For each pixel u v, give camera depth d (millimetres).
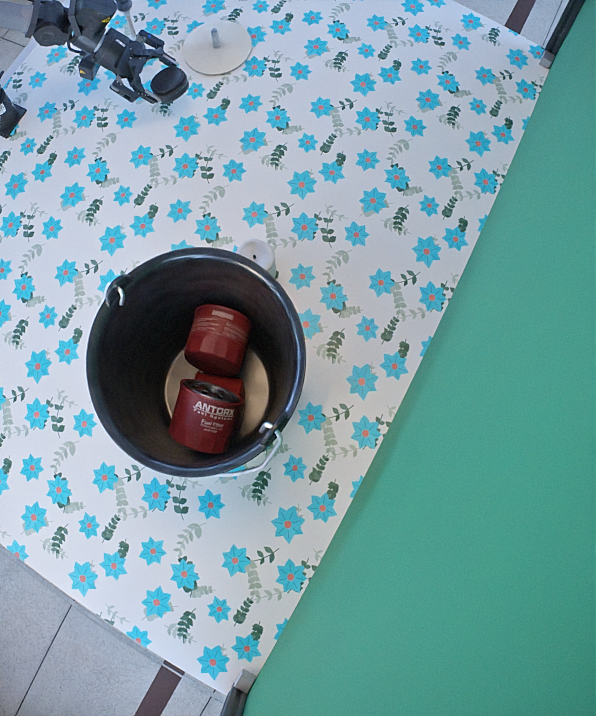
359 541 678
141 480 1036
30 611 1646
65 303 1105
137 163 1169
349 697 339
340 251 1131
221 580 1001
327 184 1161
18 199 1153
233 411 884
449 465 429
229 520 1024
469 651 213
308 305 1107
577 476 203
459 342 703
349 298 1111
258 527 1022
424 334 1098
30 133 1188
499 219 904
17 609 1645
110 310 832
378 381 1078
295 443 1054
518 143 1190
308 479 1040
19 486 1029
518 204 751
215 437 874
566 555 180
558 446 237
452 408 535
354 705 319
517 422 315
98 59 1037
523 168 886
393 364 1085
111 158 1172
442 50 1241
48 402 1064
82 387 1070
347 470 1044
